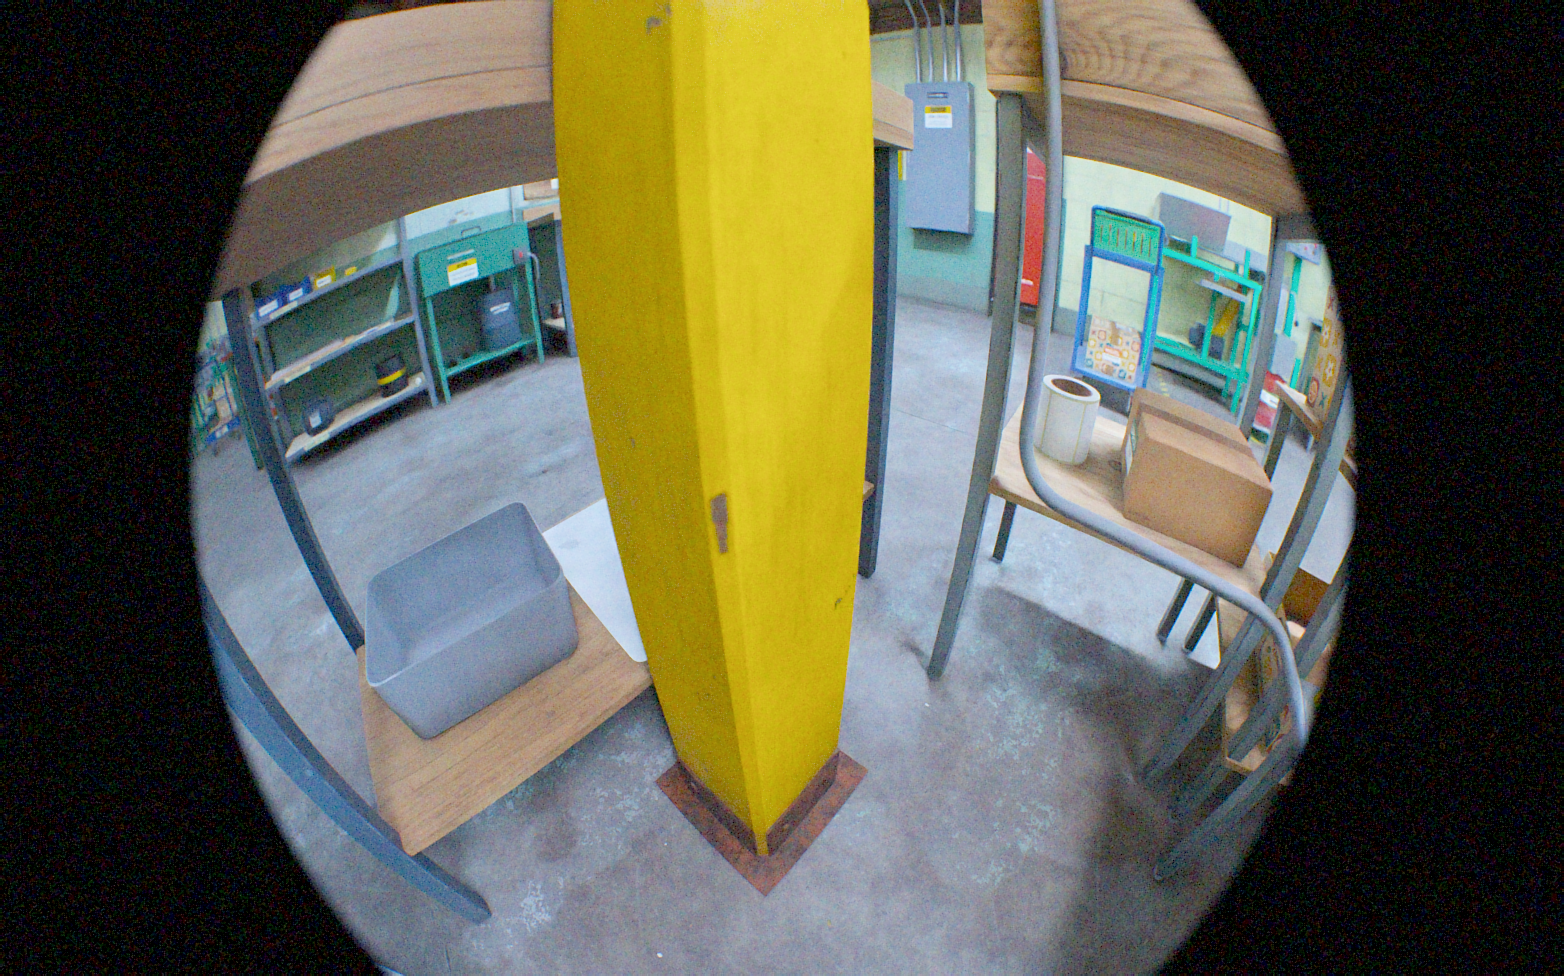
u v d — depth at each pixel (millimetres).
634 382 298
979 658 856
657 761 710
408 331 2366
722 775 495
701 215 211
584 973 383
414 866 314
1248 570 381
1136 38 247
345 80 137
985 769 650
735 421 268
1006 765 647
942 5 2490
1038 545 1131
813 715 501
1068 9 285
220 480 1750
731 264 231
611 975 389
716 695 395
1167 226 1904
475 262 2240
